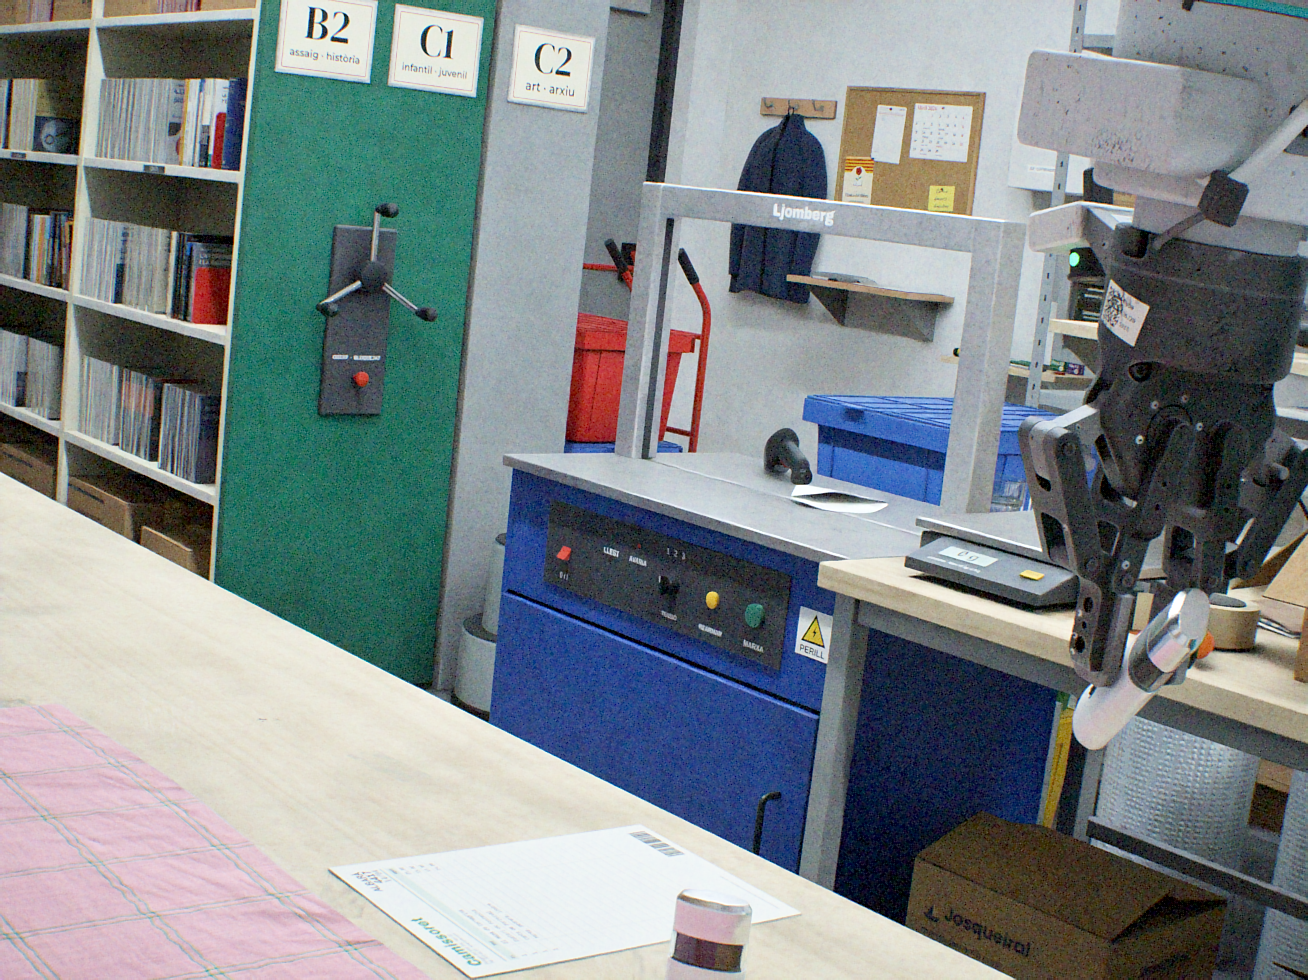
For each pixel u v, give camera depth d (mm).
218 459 4168
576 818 1096
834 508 3045
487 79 4370
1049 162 6081
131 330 4956
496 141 4423
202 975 815
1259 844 3668
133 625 1416
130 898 891
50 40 5430
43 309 5755
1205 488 682
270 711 1237
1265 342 640
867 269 6931
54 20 4944
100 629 1392
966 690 2854
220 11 4139
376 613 4470
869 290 6576
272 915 895
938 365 6675
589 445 4887
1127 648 700
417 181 4302
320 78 4079
